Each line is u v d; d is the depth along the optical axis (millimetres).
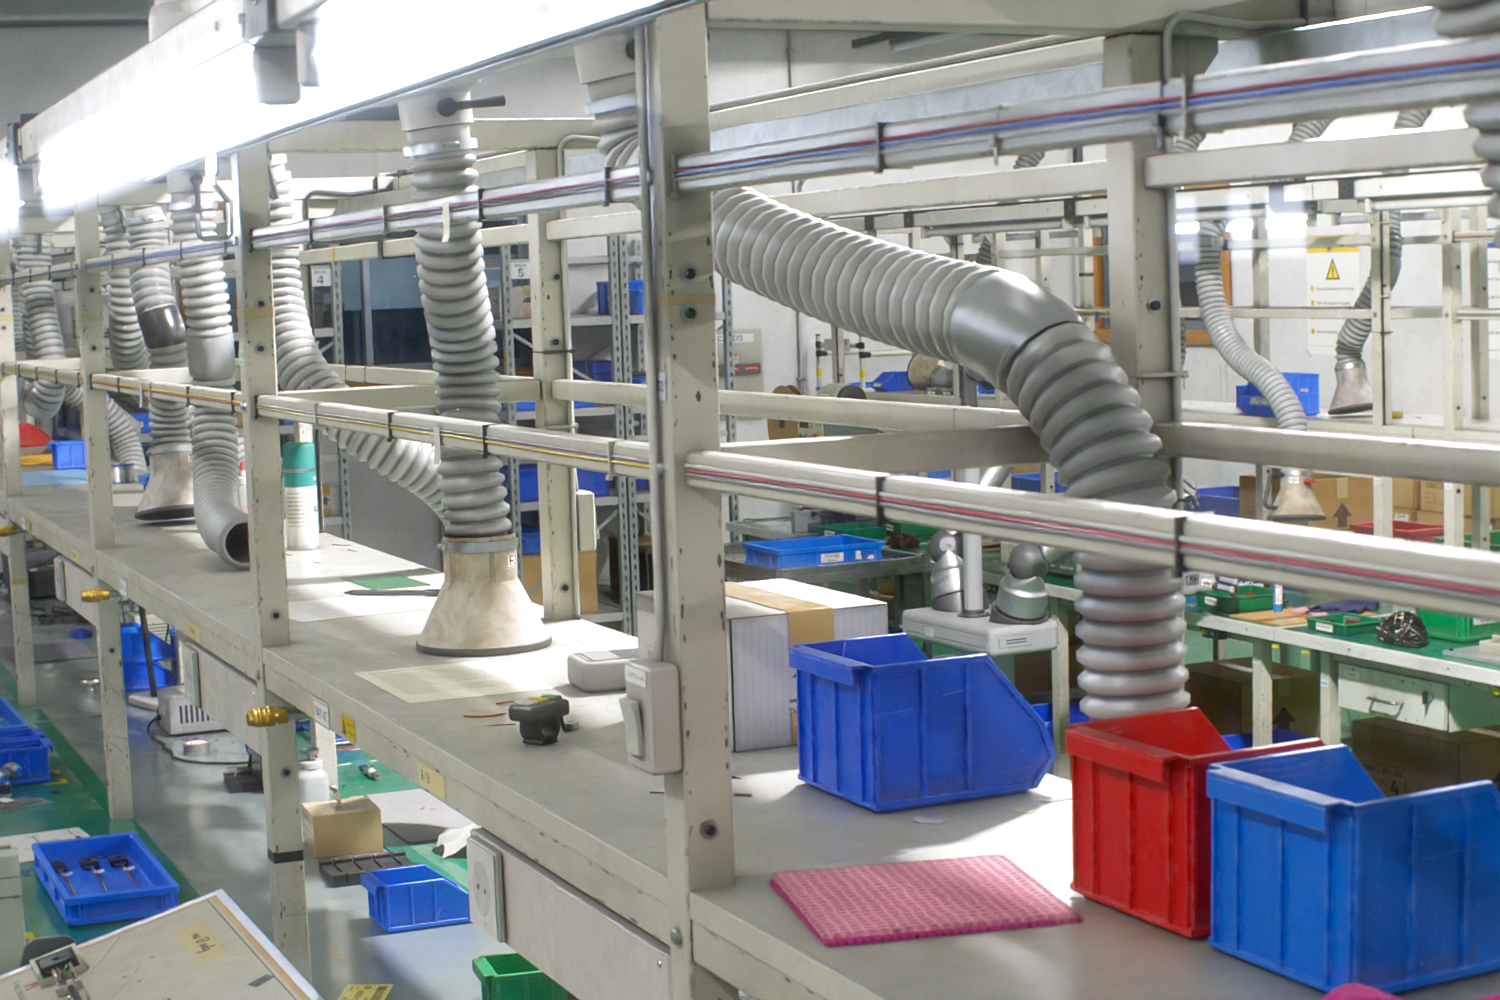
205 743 4919
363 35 1378
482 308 2866
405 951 3389
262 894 3736
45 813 4364
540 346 3108
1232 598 6454
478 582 2879
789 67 12718
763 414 2505
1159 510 1156
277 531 2974
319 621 3203
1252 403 7030
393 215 2313
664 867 1783
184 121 1897
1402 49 950
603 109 2231
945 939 1559
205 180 4112
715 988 1721
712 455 1640
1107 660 1727
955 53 13146
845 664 1939
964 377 6387
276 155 3704
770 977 1587
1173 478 1855
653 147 1664
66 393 6730
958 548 6619
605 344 12410
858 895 1660
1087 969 1477
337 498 10676
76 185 4183
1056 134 1198
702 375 1679
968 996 1431
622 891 1838
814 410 2391
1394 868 1379
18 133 2782
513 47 1519
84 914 3544
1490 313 5999
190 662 3389
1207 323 6961
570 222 3003
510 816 2086
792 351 12867
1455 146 1490
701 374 1679
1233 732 8068
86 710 5491
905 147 1342
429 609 3292
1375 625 6011
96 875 3815
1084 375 1739
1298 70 1012
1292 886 1424
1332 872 1386
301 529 4116
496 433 2068
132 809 4314
